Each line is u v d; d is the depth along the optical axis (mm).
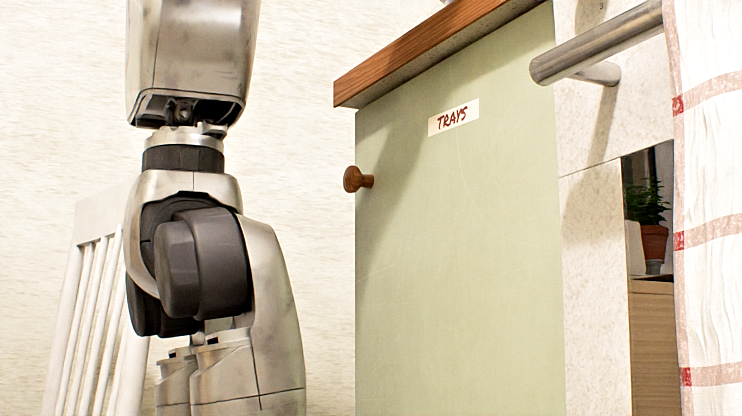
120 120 1937
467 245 901
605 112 696
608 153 689
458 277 910
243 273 878
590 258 696
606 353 670
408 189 1008
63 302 1599
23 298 1782
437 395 921
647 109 657
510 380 822
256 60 2105
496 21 885
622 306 661
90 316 1504
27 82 1860
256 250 887
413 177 1001
